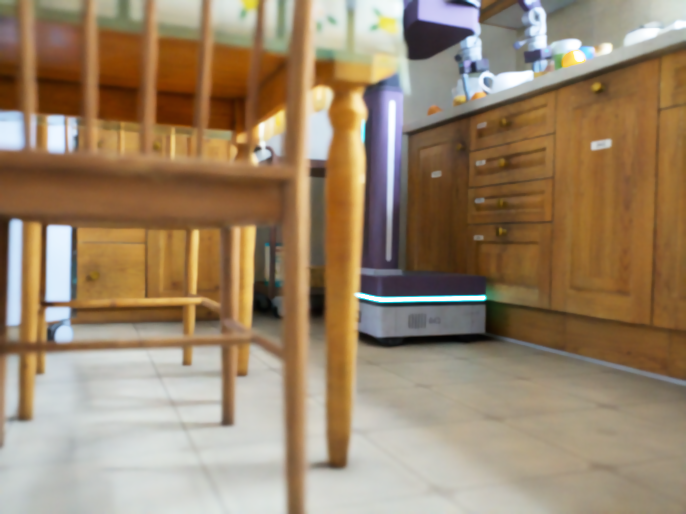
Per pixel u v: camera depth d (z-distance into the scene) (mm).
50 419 1218
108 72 1378
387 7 950
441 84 3618
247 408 1329
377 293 2133
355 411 1325
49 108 1454
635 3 2482
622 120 1771
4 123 1815
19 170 697
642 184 1702
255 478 940
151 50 735
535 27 2415
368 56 970
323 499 869
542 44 2429
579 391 1554
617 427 1250
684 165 1589
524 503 871
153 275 2617
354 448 1087
